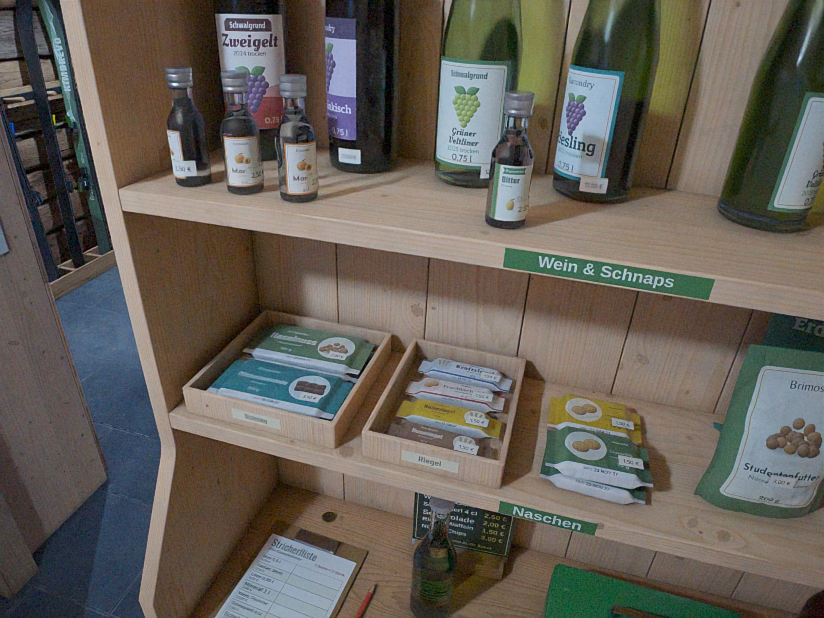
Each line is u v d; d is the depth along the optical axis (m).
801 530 0.526
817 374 0.475
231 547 0.852
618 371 0.692
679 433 0.646
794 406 0.486
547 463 0.555
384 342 0.730
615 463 0.544
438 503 0.676
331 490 0.956
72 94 3.300
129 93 0.503
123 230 0.532
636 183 0.582
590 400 0.662
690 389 0.674
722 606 0.801
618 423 0.626
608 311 0.658
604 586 0.734
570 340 0.691
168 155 0.570
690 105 0.534
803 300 0.381
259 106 0.575
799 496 0.518
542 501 0.552
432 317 0.733
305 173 0.477
